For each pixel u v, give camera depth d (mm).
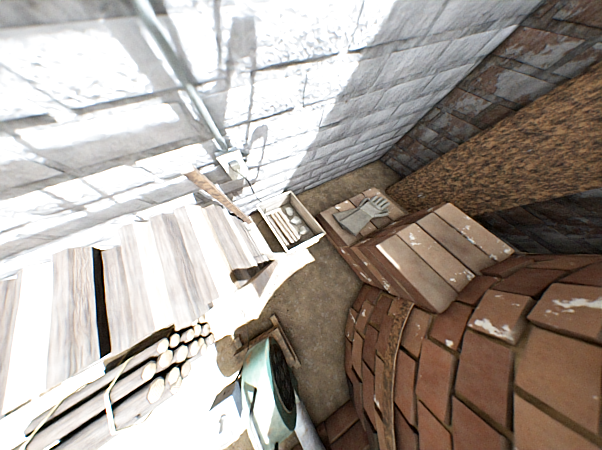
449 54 443
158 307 320
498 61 533
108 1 146
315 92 346
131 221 455
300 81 308
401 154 995
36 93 174
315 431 476
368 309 597
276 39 229
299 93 332
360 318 608
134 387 360
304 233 817
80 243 438
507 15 409
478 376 267
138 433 523
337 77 337
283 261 800
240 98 281
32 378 273
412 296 442
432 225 492
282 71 275
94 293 353
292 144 486
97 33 157
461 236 475
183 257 378
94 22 151
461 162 653
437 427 278
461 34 395
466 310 353
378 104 503
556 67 460
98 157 260
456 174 680
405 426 324
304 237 852
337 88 365
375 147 874
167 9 164
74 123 211
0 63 149
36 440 322
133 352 546
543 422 198
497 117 598
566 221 596
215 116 290
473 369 277
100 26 155
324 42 263
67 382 580
